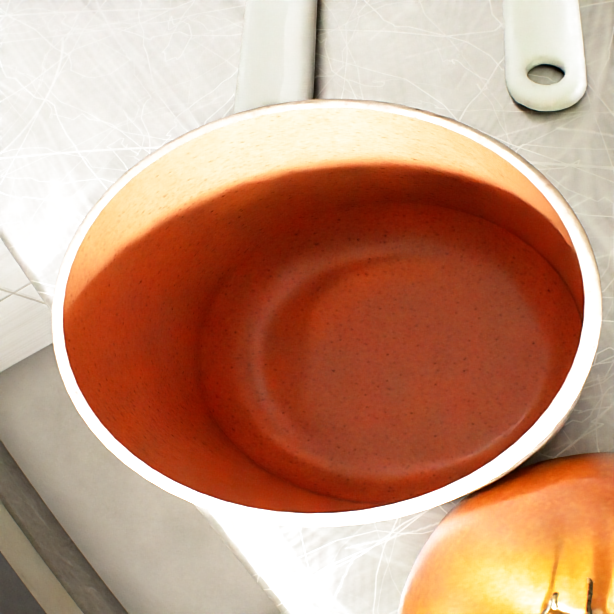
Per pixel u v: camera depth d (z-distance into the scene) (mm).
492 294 227
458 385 224
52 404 1216
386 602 218
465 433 222
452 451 222
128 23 263
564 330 219
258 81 243
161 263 195
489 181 177
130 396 179
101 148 256
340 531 224
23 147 261
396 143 175
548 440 178
